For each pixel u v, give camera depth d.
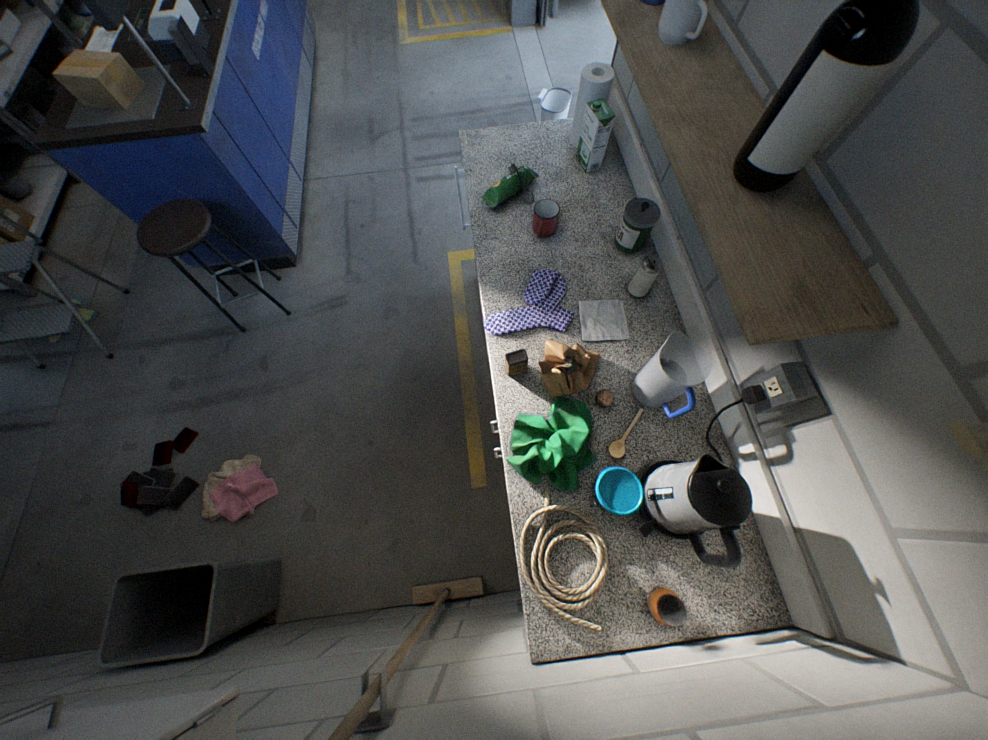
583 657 0.807
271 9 2.319
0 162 2.556
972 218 0.456
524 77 2.953
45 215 2.398
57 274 2.348
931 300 0.508
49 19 2.577
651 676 0.682
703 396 1.005
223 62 1.683
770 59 0.709
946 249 0.485
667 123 0.715
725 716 0.534
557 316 1.099
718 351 0.955
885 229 0.553
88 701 0.955
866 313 0.551
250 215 1.917
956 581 0.520
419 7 3.356
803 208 0.628
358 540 1.721
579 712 0.596
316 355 2.083
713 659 0.716
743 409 0.897
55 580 1.696
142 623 1.337
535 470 0.940
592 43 3.082
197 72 1.609
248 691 0.878
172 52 1.611
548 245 1.208
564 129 1.409
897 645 0.613
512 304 1.129
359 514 1.763
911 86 0.500
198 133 1.514
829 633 0.727
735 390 0.915
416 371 2.029
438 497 1.782
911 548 0.572
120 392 2.033
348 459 1.862
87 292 2.289
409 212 2.455
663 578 0.848
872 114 0.550
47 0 2.632
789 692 0.571
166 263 2.355
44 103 2.804
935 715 0.478
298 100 2.548
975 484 0.487
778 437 0.810
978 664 0.507
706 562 0.772
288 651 1.159
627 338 1.074
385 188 2.541
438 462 1.843
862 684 0.566
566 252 1.196
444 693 0.727
